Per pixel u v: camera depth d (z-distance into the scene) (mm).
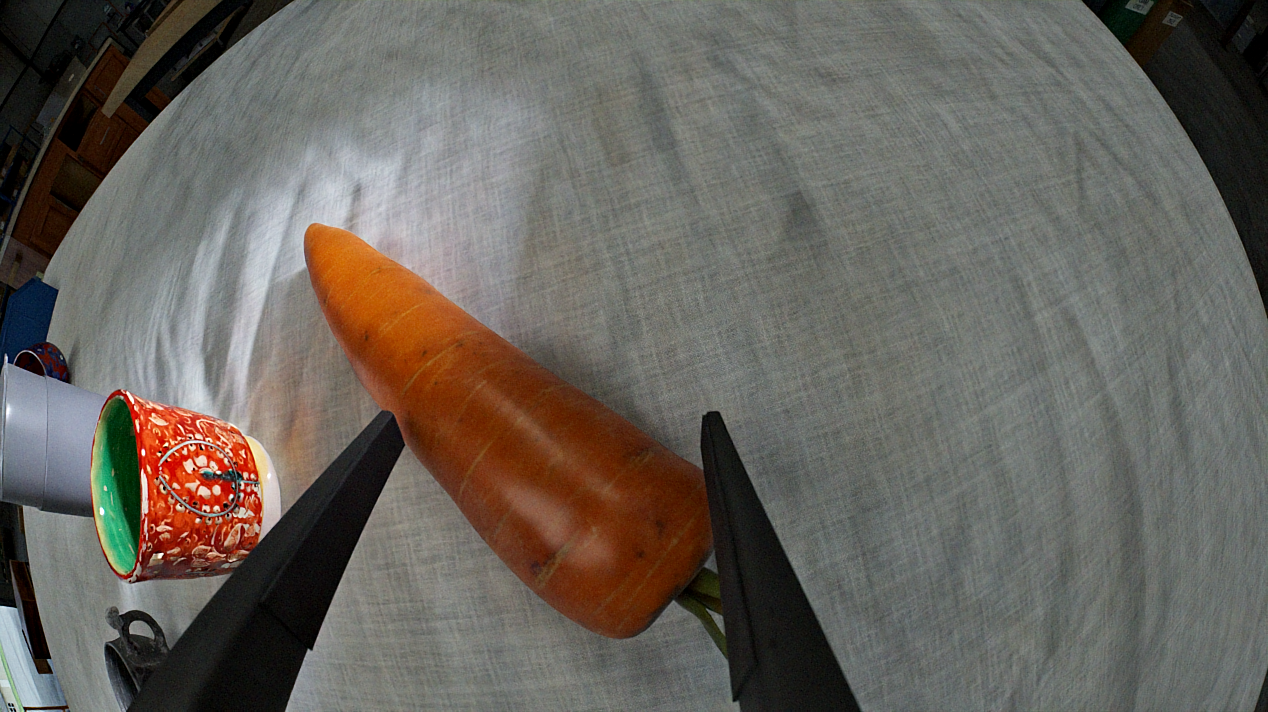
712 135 203
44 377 111
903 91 201
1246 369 109
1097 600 109
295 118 263
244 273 222
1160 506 112
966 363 157
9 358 209
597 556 100
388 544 163
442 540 161
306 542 75
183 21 532
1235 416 105
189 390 203
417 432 124
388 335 138
